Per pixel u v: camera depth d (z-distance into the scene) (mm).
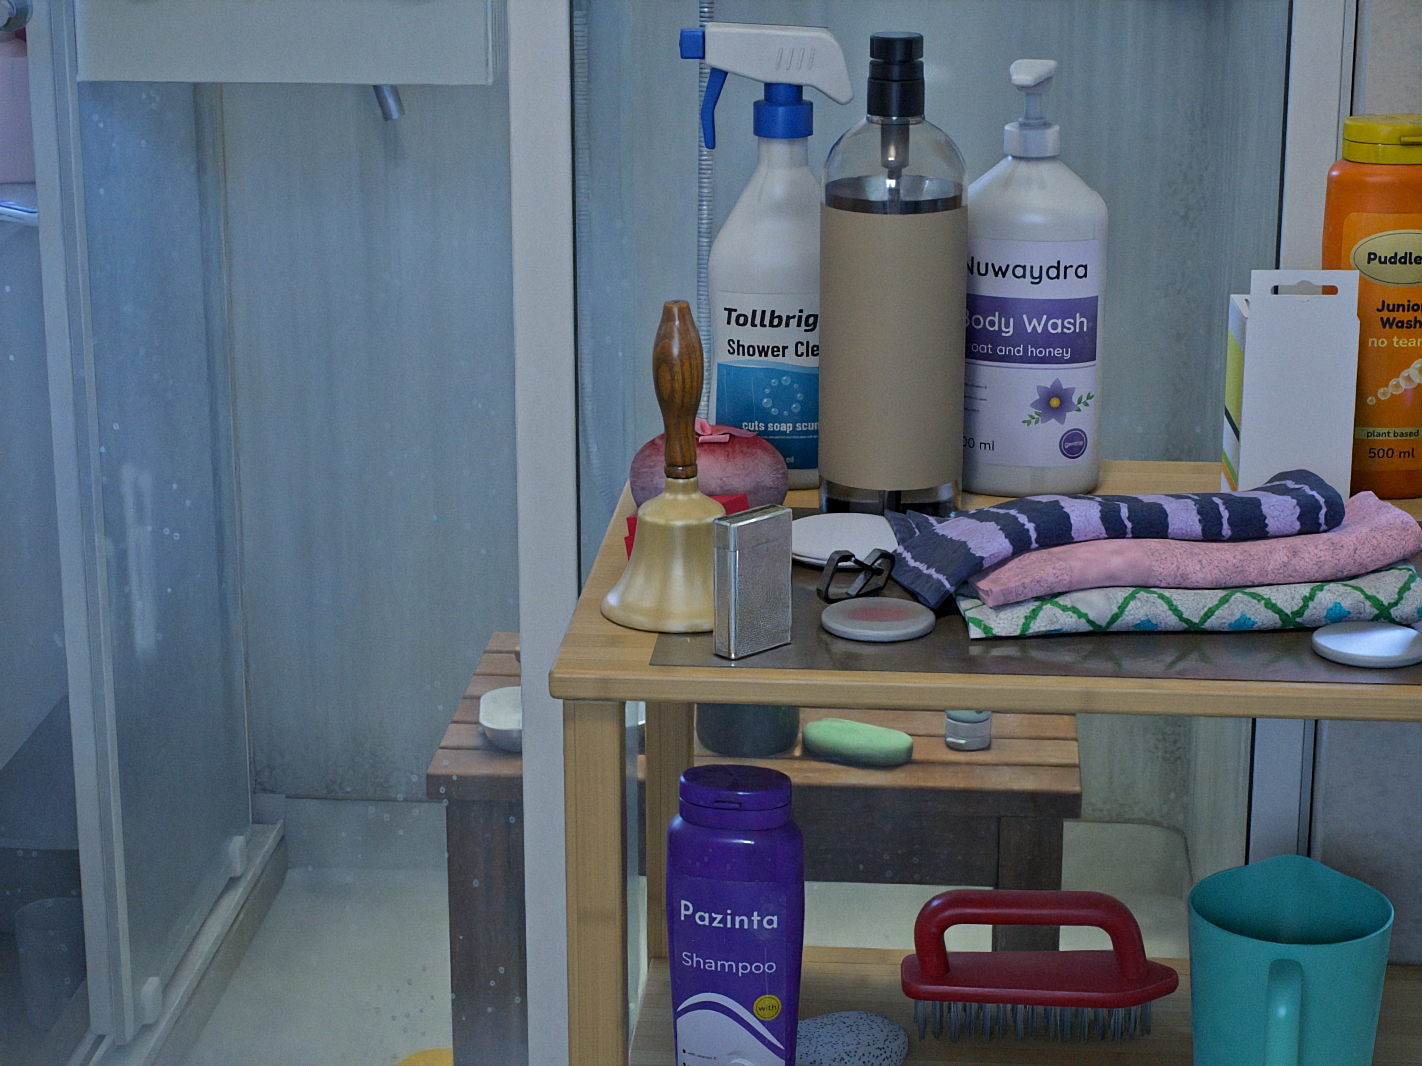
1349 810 1924
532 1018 2072
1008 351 1736
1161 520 1554
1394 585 1531
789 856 1597
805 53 1719
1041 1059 1790
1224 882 1712
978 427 1756
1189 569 1532
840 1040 1750
